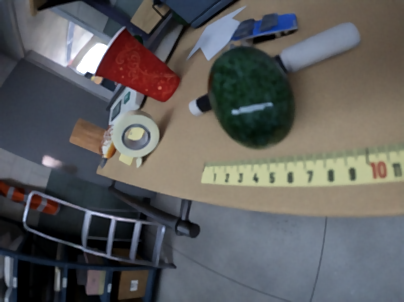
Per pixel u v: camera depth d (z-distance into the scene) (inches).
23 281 22.75
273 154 3.20
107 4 20.16
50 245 38.36
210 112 5.43
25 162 37.93
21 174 36.20
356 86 2.18
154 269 45.17
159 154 6.97
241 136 2.58
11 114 31.92
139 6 21.98
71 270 40.89
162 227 47.45
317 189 2.28
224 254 36.54
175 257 47.75
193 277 39.17
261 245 31.20
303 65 3.04
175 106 7.74
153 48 11.17
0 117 28.84
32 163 39.94
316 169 2.41
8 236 24.15
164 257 51.39
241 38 4.67
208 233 43.20
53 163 42.57
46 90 41.48
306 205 2.31
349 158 2.01
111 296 37.66
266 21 4.17
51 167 41.90
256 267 29.25
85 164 51.26
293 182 2.65
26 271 27.24
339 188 1.99
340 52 2.44
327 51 2.52
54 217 42.56
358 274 14.37
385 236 13.89
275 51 4.21
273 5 5.21
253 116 2.29
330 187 2.12
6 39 23.87
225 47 6.60
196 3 8.83
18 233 30.62
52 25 76.80
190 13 9.70
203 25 10.90
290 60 3.07
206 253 40.42
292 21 3.75
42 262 22.58
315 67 3.04
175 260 47.13
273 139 2.45
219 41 7.19
